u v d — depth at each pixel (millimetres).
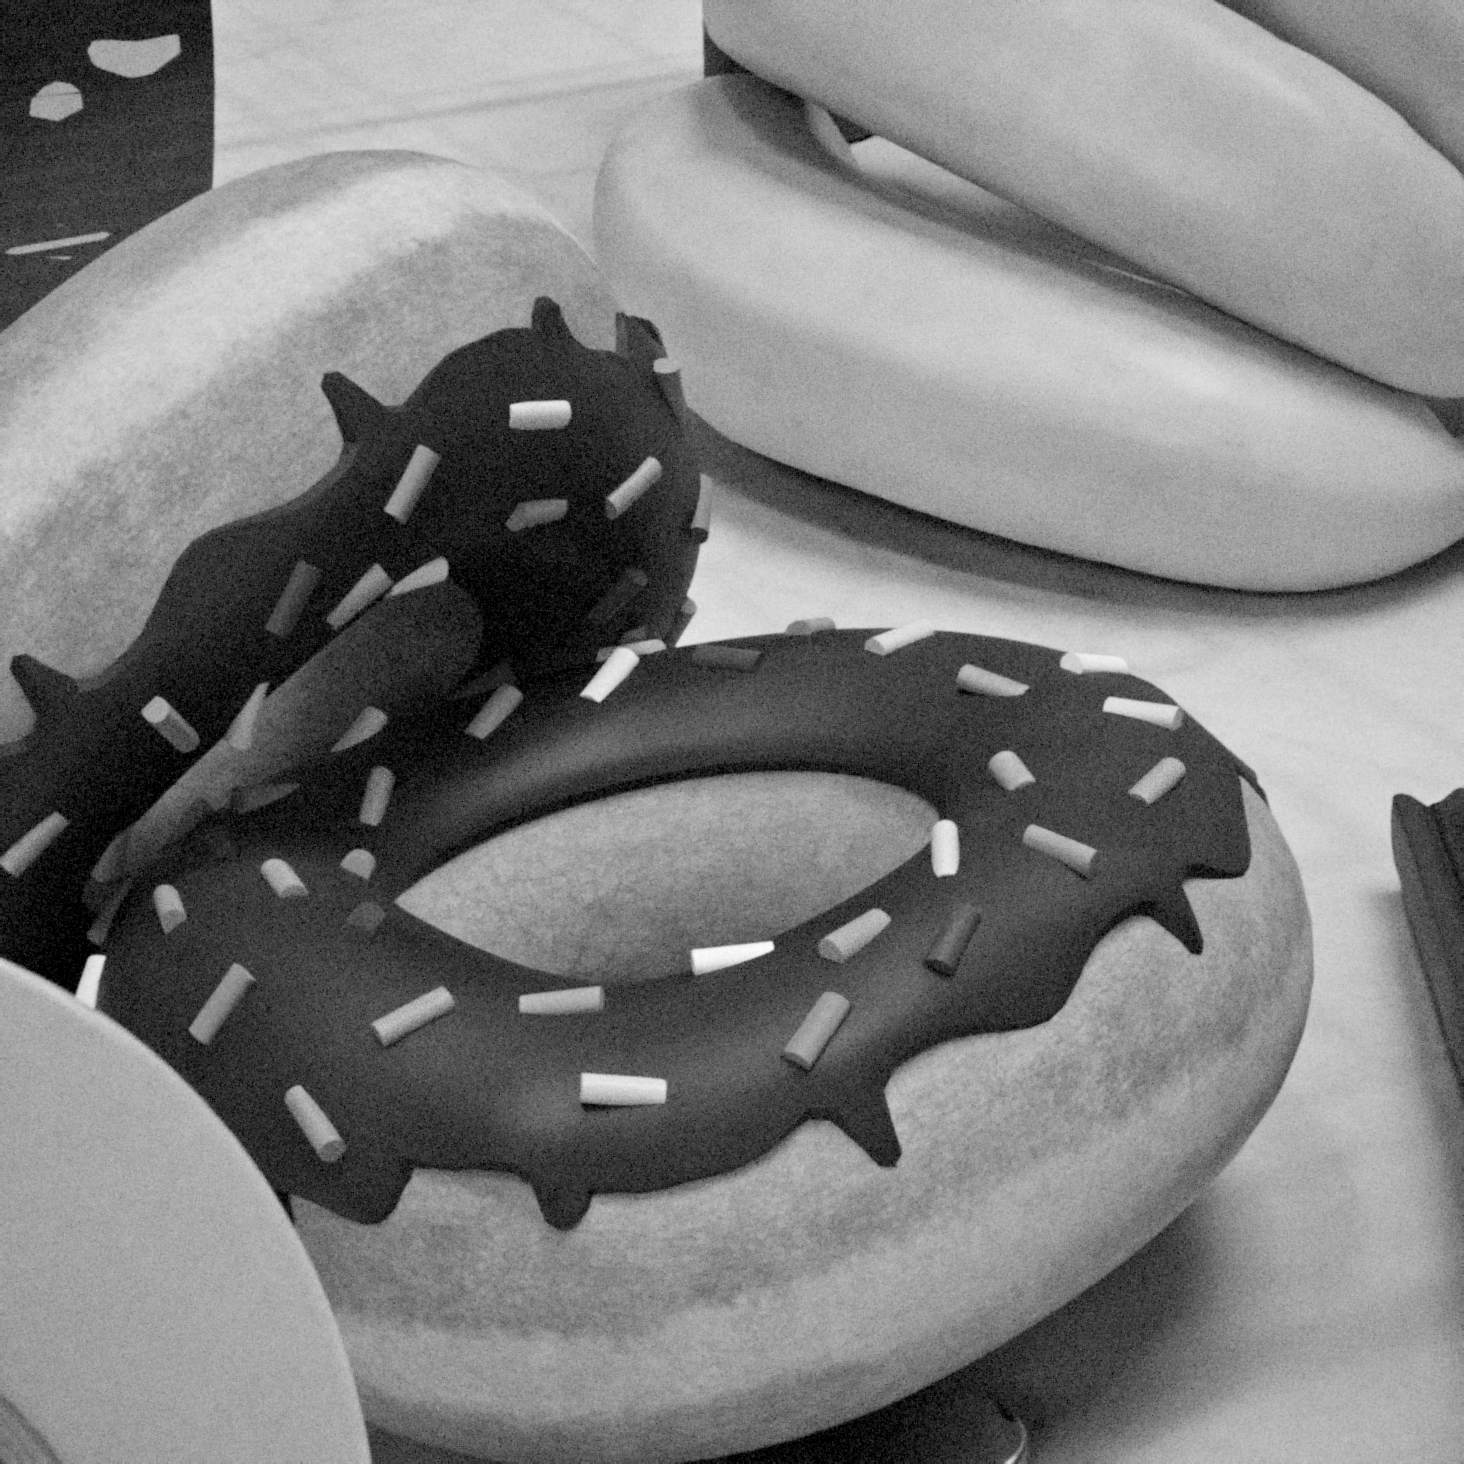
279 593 346
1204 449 490
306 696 402
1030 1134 324
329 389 347
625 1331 316
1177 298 506
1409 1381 354
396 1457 346
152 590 342
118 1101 208
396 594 360
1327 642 494
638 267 541
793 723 373
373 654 400
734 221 530
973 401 499
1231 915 342
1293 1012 348
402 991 326
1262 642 494
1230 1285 368
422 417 351
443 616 392
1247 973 341
